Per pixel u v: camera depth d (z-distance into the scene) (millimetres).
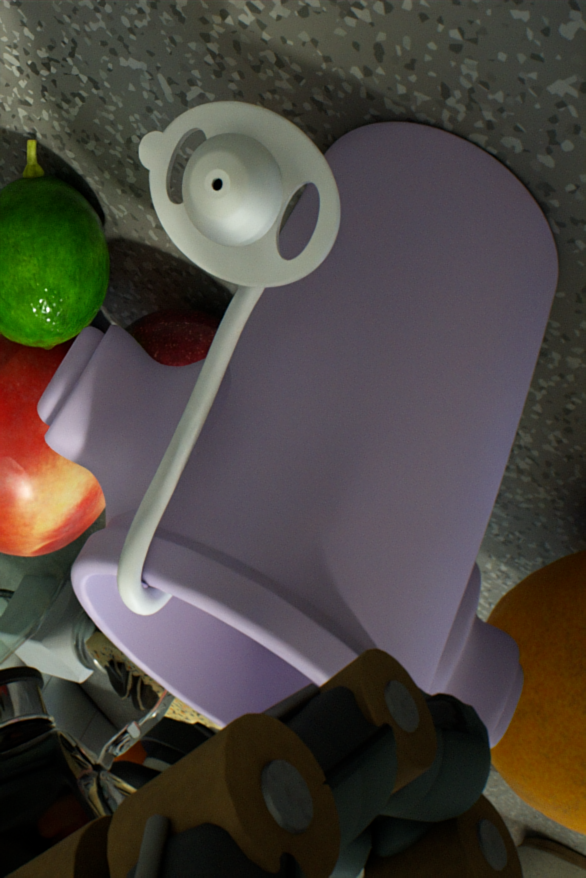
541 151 183
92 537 184
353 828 83
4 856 345
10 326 293
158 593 164
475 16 172
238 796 72
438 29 180
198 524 165
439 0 175
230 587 154
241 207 146
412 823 110
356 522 158
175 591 158
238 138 150
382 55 194
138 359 194
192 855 70
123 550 161
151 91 251
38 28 260
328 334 177
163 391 190
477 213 185
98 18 243
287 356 178
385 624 154
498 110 184
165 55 237
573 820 223
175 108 250
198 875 68
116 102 263
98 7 240
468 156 192
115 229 309
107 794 386
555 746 219
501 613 250
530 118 179
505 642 184
